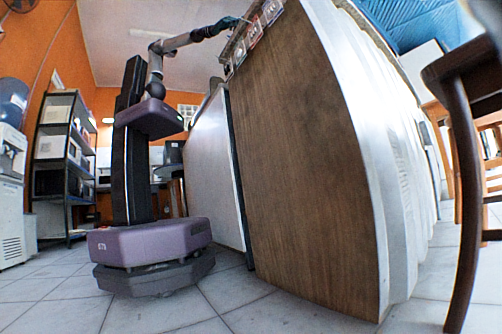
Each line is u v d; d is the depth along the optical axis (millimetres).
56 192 1241
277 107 470
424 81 203
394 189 286
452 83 169
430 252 409
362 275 279
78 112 1791
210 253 686
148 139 844
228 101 794
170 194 3013
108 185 2541
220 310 406
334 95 321
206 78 4154
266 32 483
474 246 140
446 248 381
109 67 2822
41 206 1221
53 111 1318
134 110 663
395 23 1637
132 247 446
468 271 139
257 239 588
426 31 1596
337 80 311
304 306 373
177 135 4090
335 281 330
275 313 366
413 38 1828
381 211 288
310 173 389
